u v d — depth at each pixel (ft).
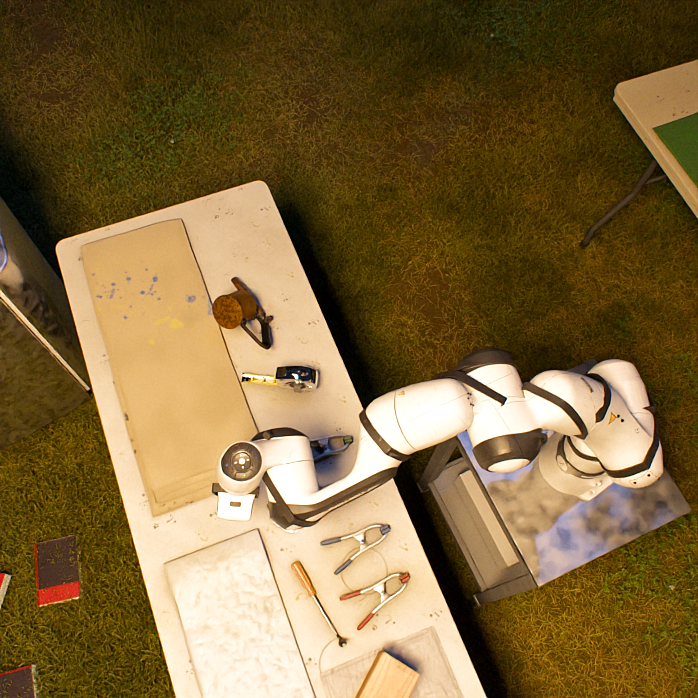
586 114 9.814
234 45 10.293
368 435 3.769
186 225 6.235
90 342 5.766
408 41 10.247
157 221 6.249
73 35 10.445
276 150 9.559
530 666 7.012
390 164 9.549
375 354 8.273
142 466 5.325
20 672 6.838
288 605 4.966
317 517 4.036
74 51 10.316
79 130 9.718
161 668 6.970
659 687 6.990
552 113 9.949
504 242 8.958
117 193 9.302
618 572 7.323
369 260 8.913
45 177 9.298
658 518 5.231
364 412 3.820
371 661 4.823
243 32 10.383
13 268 5.657
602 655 7.102
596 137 9.729
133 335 5.759
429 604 4.981
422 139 9.730
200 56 10.303
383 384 8.217
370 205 9.161
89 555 7.361
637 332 8.559
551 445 5.264
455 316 8.627
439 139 9.730
